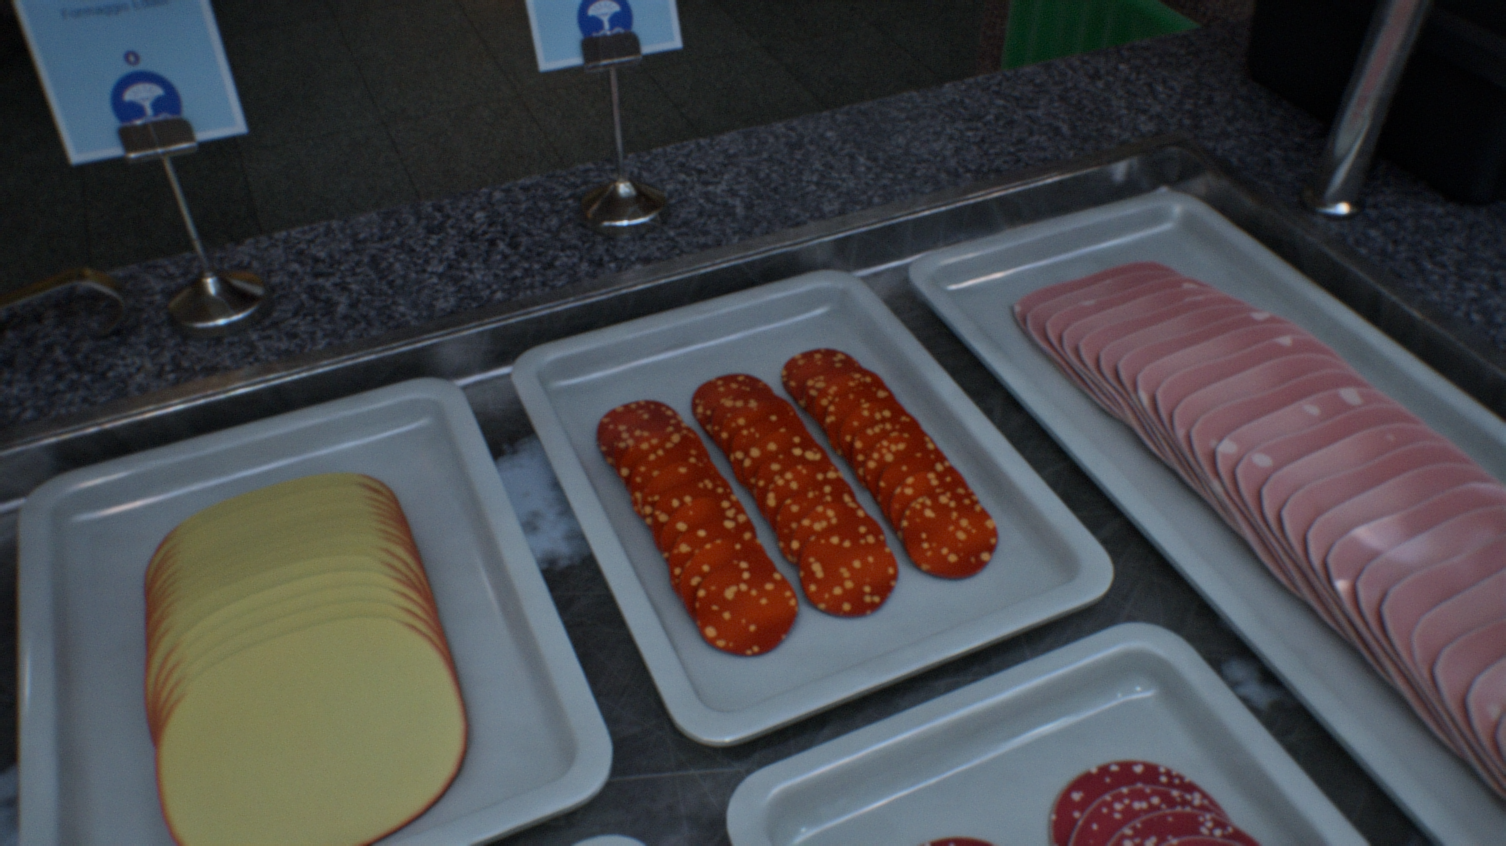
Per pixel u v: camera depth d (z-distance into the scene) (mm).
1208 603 494
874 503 529
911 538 502
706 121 2583
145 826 415
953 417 550
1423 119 666
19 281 2149
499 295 605
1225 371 555
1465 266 623
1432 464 512
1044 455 559
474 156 2474
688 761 439
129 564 503
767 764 438
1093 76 782
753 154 708
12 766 438
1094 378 572
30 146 2504
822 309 628
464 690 456
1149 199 682
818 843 410
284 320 589
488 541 502
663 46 605
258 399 556
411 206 666
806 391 570
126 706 451
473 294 605
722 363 601
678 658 449
